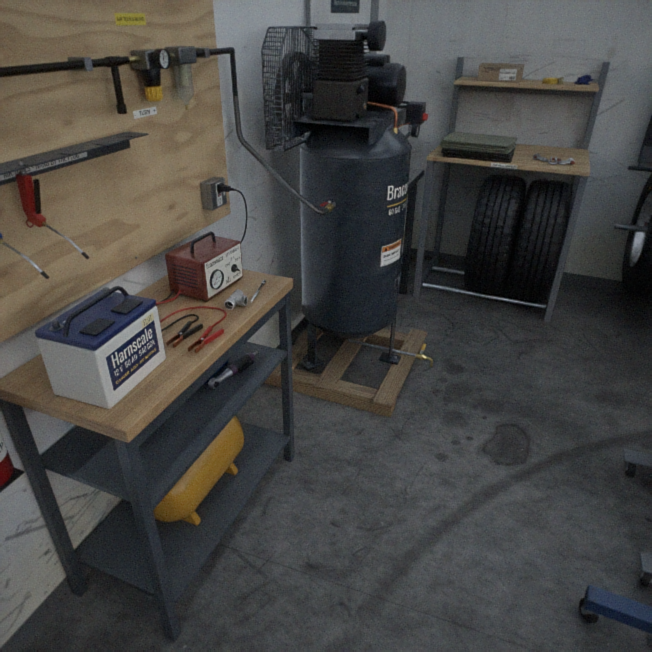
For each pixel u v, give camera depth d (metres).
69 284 1.527
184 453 1.578
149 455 1.570
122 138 1.519
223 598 1.816
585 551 1.986
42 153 1.349
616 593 1.842
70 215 1.481
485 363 3.057
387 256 2.469
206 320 1.666
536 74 3.438
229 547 1.989
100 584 1.857
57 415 1.306
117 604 1.794
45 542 1.672
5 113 1.246
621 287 3.850
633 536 2.044
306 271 2.601
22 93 1.275
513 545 2.006
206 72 1.910
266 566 1.922
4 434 1.448
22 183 1.260
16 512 1.541
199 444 1.612
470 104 3.673
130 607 1.786
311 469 2.334
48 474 1.625
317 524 2.082
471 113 3.698
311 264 2.538
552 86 3.158
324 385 2.691
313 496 2.203
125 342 1.293
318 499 2.190
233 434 1.980
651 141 3.331
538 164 3.106
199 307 1.731
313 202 2.370
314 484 2.259
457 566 1.928
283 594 1.830
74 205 1.486
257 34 2.198
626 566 1.932
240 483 2.053
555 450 2.447
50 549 1.699
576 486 2.260
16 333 1.397
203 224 2.086
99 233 1.594
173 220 1.908
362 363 3.048
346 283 2.485
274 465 2.353
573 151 3.414
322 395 2.747
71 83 1.396
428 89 3.733
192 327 1.628
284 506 2.157
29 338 1.459
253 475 2.089
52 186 1.407
